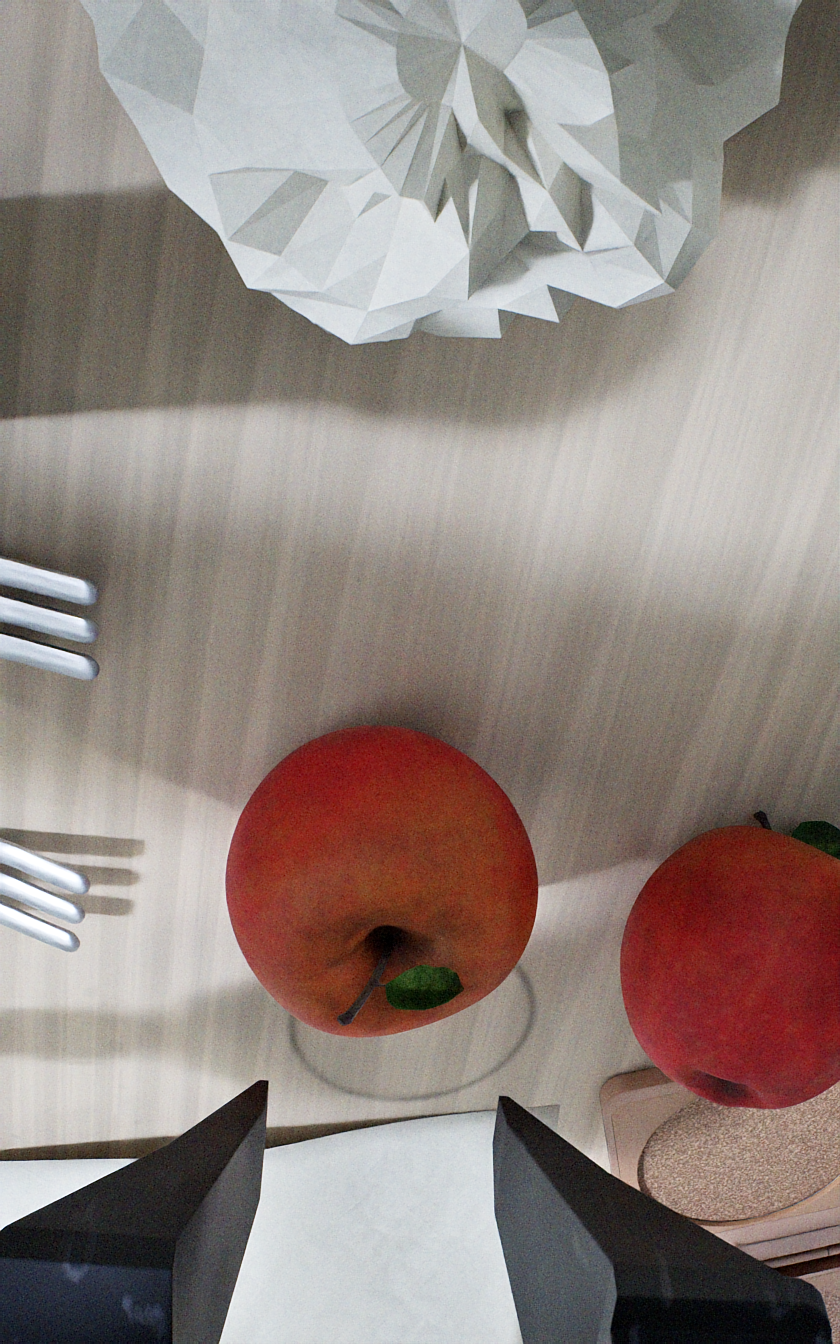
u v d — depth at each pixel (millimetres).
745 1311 229
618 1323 229
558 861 412
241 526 339
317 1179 467
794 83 293
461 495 342
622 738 390
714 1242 243
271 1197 464
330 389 322
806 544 362
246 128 215
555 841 408
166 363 313
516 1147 282
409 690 372
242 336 312
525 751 388
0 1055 428
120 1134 454
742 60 239
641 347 325
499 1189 293
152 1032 430
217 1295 263
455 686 373
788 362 332
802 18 284
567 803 400
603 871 417
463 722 380
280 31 205
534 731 385
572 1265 250
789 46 288
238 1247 277
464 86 213
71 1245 221
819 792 410
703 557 360
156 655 356
